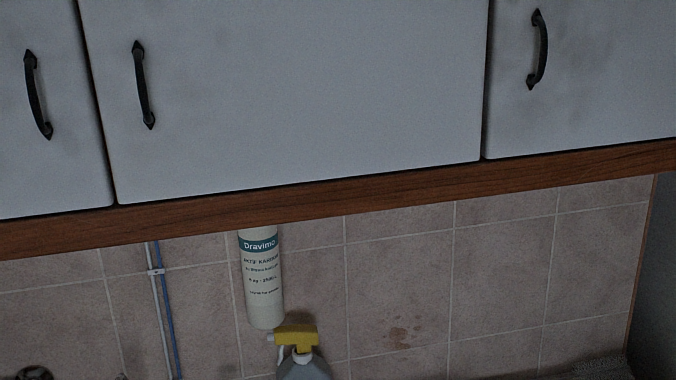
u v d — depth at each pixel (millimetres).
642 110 744
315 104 657
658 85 735
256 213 692
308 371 1114
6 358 1066
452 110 692
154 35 597
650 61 720
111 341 1095
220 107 637
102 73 600
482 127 726
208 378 1169
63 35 580
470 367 1295
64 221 650
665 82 735
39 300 1037
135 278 1057
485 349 1284
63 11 572
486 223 1162
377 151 693
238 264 1088
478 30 662
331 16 624
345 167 692
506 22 665
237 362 1168
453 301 1218
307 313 1158
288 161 676
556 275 1246
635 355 1504
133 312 1082
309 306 1153
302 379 1114
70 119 611
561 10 673
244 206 686
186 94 625
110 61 598
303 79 644
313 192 696
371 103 669
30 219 644
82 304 1056
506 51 678
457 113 695
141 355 1119
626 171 774
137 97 616
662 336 1400
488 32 681
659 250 1375
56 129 612
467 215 1146
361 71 653
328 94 655
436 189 728
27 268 1011
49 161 623
